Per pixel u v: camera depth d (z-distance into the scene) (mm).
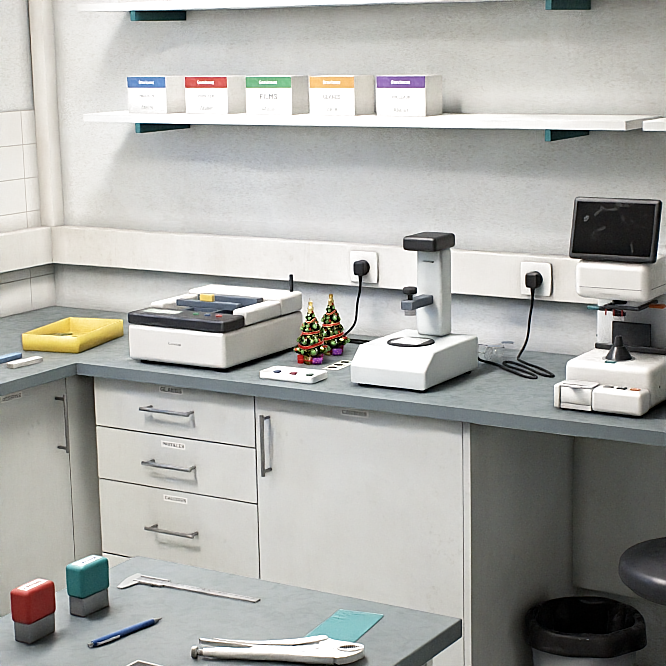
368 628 2315
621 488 3979
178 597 2463
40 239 4780
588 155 3920
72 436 4122
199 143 4534
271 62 4360
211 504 3945
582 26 3871
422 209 4190
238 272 4477
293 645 2220
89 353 4165
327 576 3796
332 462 3732
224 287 4241
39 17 4701
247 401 3833
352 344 4212
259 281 4506
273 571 3879
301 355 3975
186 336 3925
